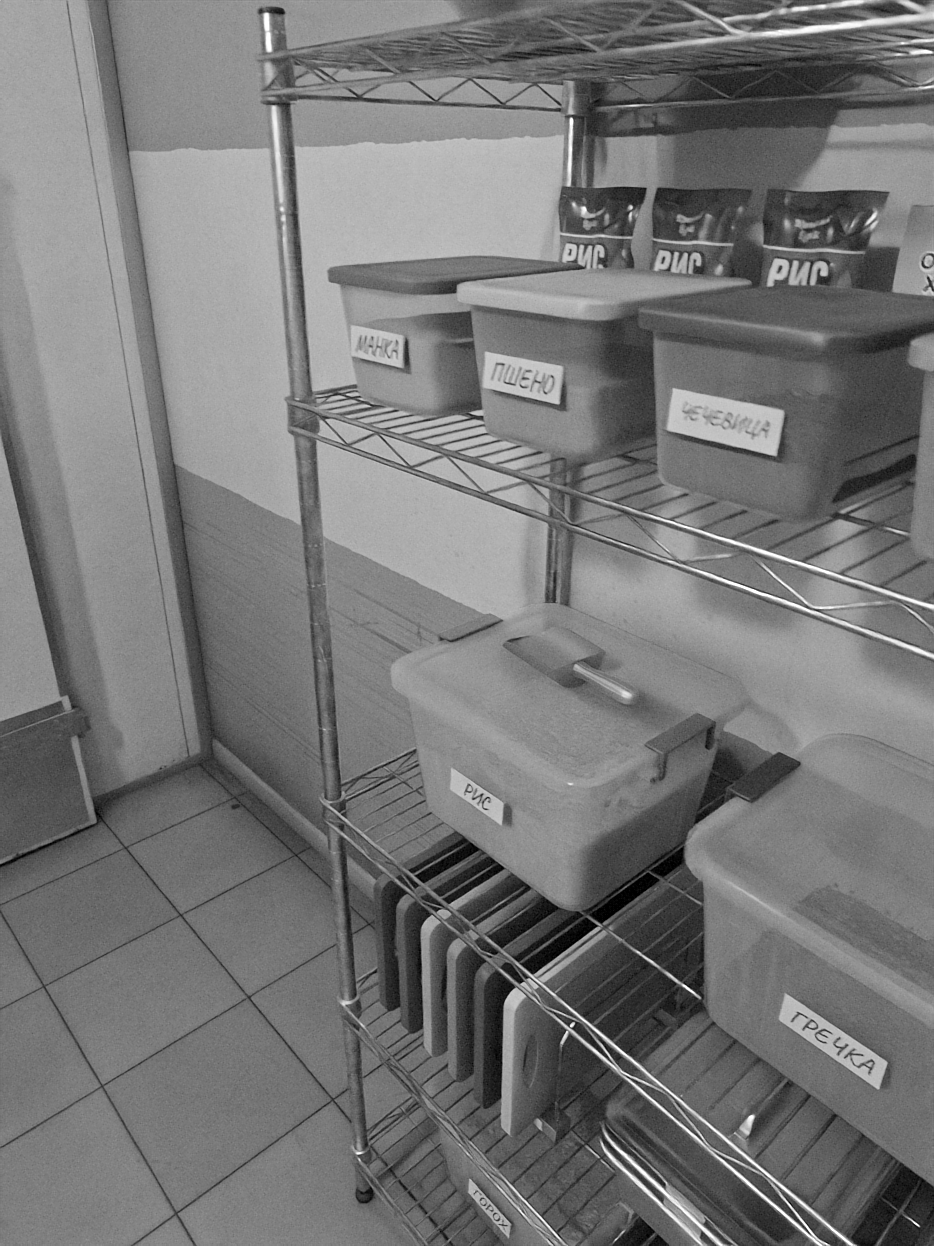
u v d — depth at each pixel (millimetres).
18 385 2115
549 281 807
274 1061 1874
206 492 2331
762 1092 1065
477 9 792
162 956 2125
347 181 1541
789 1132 1052
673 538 1242
